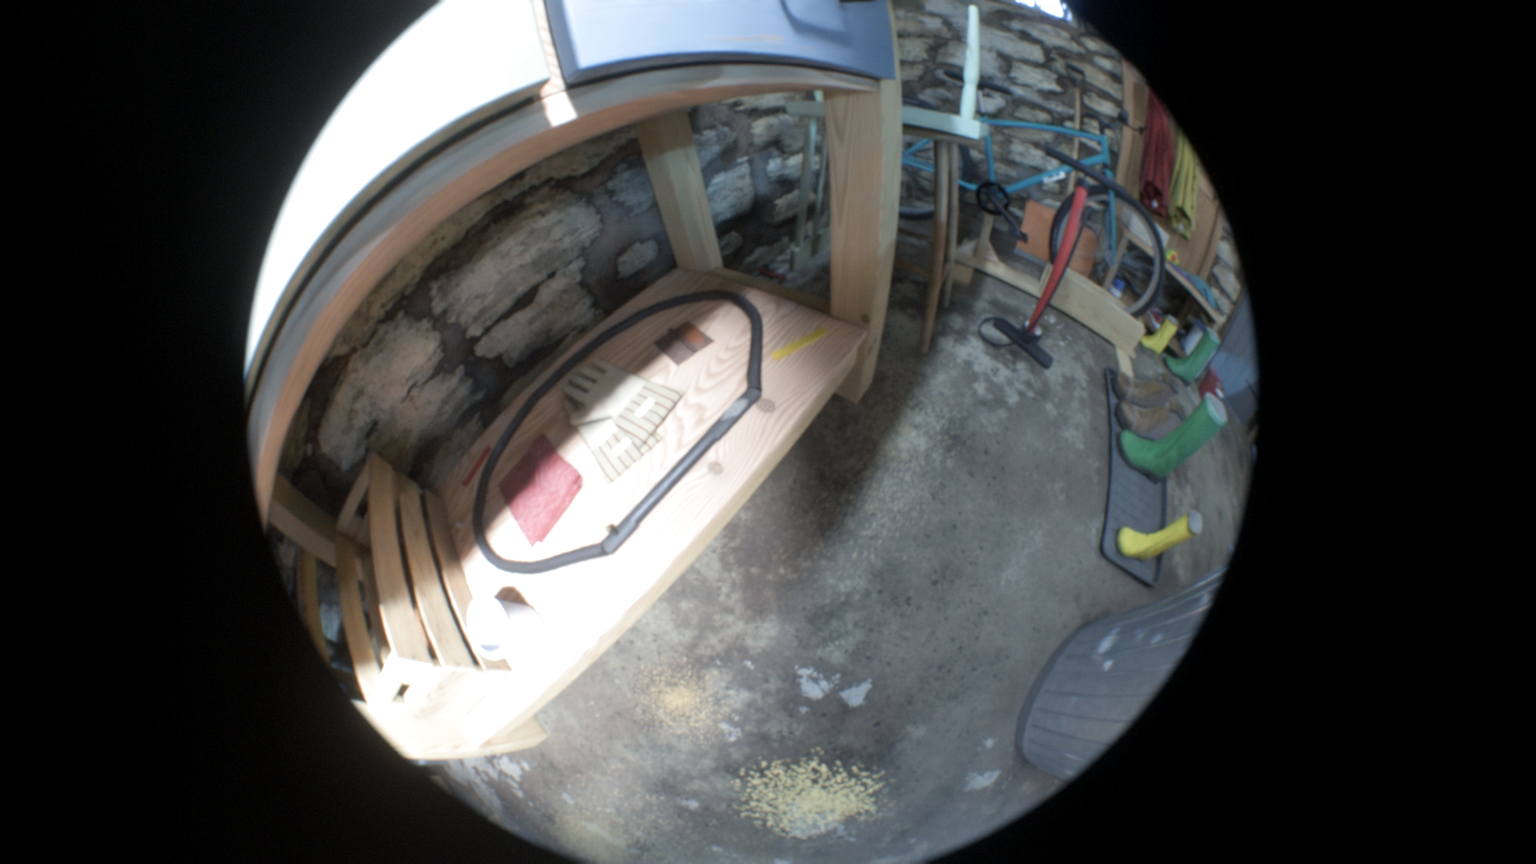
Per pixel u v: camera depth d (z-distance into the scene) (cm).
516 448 52.1
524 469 47.4
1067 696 13.7
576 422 49.8
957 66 73.8
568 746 28.7
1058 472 53.9
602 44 5.8
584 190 57.6
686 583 56.3
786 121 88.7
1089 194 48.6
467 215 38.2
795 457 70.9
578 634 30.6
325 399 20.6
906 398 75.9
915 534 55.5
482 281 48.5
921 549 53.3
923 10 51.9
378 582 13.9
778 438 46.5
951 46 64.3
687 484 43.8
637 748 31.3
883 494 62.2
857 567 53.9
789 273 115.8
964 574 47.6
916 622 44.3
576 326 75.2
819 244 90.6
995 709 25.5
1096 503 44.9
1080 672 15.7
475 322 51.0
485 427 62.1
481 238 44.0
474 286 47.4
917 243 124.8
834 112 30.4
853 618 47.6
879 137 30.0
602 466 45.9
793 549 58.3
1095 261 92.2
